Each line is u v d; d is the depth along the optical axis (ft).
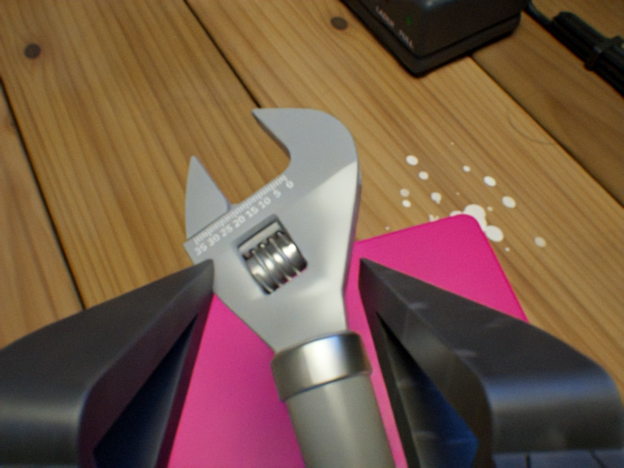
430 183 1.117
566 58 1.283
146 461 0.330
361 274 0.468
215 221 0.491
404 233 1.052
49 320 0.995
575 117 1.192
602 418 0.233
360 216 1.084
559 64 1.274
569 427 0.232
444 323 0.309
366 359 0.432
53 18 1.418
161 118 1.230
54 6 1.443
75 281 1.068
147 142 1.196
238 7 1.412
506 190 1.103
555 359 0.257
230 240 0.480
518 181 1.113
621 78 1.194
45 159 1.183
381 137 1.181
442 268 1.013
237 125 1.212
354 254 1.033
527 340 0.280
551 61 1.279
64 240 1.080
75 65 1.326
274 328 0.450
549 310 0.973
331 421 0.398
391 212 1.086
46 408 0.224
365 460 0.389
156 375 0.377
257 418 0.889
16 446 0.220
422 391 0.373
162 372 0.379
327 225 0.470
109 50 1.348
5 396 0.226
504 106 1.214
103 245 1.070
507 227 1.060
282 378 0.422
